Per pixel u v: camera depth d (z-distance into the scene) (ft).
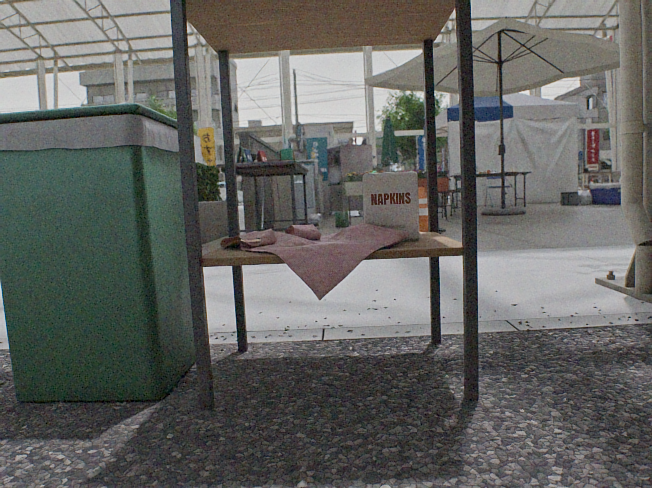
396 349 4.322
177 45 2.966
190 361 4.056
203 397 3.206
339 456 2.579
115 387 3.381
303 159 24.301
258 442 2.777
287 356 4.236
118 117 3.174
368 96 57.492
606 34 59.179
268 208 20.619
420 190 14.780
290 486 2.335
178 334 3.799
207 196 16.952
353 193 21.181
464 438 2.688
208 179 17.508
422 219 14.769
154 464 2.568
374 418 2.988
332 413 3.088
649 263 5.441
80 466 2.550
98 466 2.550
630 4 5.452
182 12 2.946
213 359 4.270
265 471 2.476
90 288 3.308
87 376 3.376
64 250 3.282
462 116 2.986
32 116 3.172
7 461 2.612
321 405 3.213
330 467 2.480
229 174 4.269
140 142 3.234
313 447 2.674
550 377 3.473
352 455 2.580
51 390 3.393
